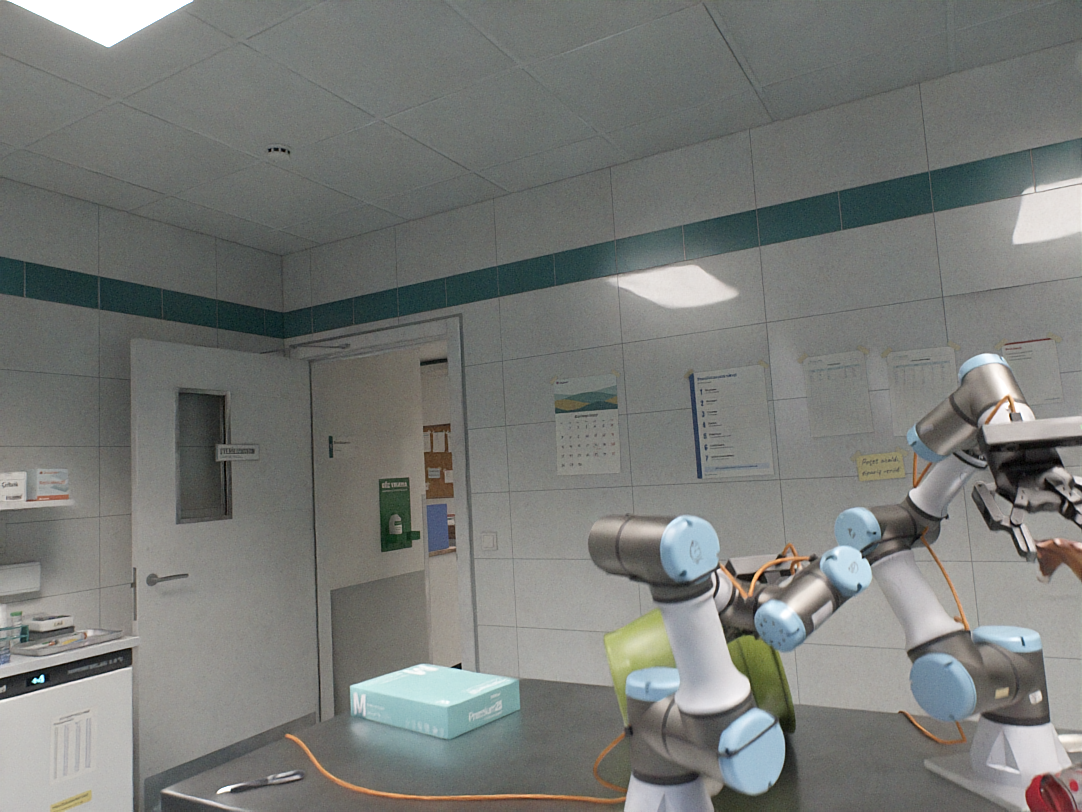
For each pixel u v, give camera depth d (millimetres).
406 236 3798
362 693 1601
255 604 3645
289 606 3817
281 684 3729
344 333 3972
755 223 2933
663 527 862
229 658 3494
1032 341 2463
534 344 3396
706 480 2974
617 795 1151
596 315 3251
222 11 2053
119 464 3313
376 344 3841
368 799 1189
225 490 3582
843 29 2314
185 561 3352
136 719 3114
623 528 923
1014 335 2490
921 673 1072
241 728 3513
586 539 3217
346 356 4022
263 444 3777
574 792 1170
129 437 3365
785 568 1146
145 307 3492
